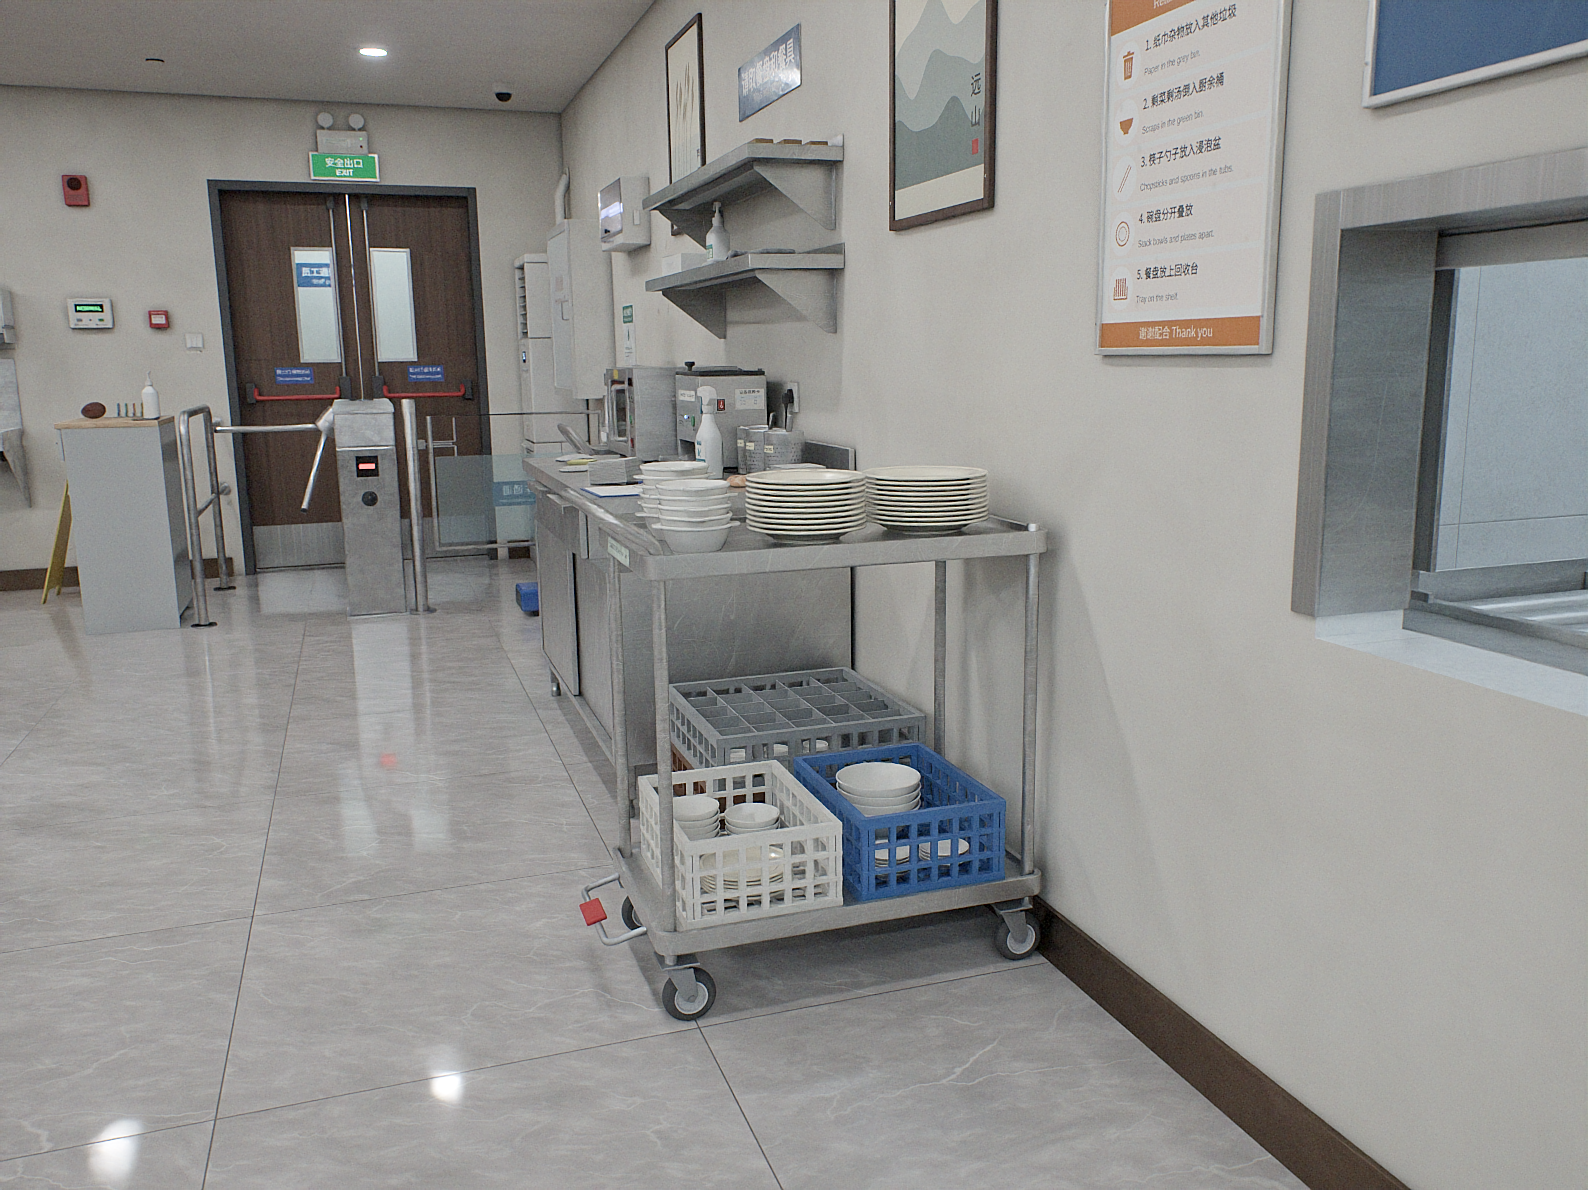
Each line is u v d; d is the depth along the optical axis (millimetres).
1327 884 1784
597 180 6456
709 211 4363
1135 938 2256
